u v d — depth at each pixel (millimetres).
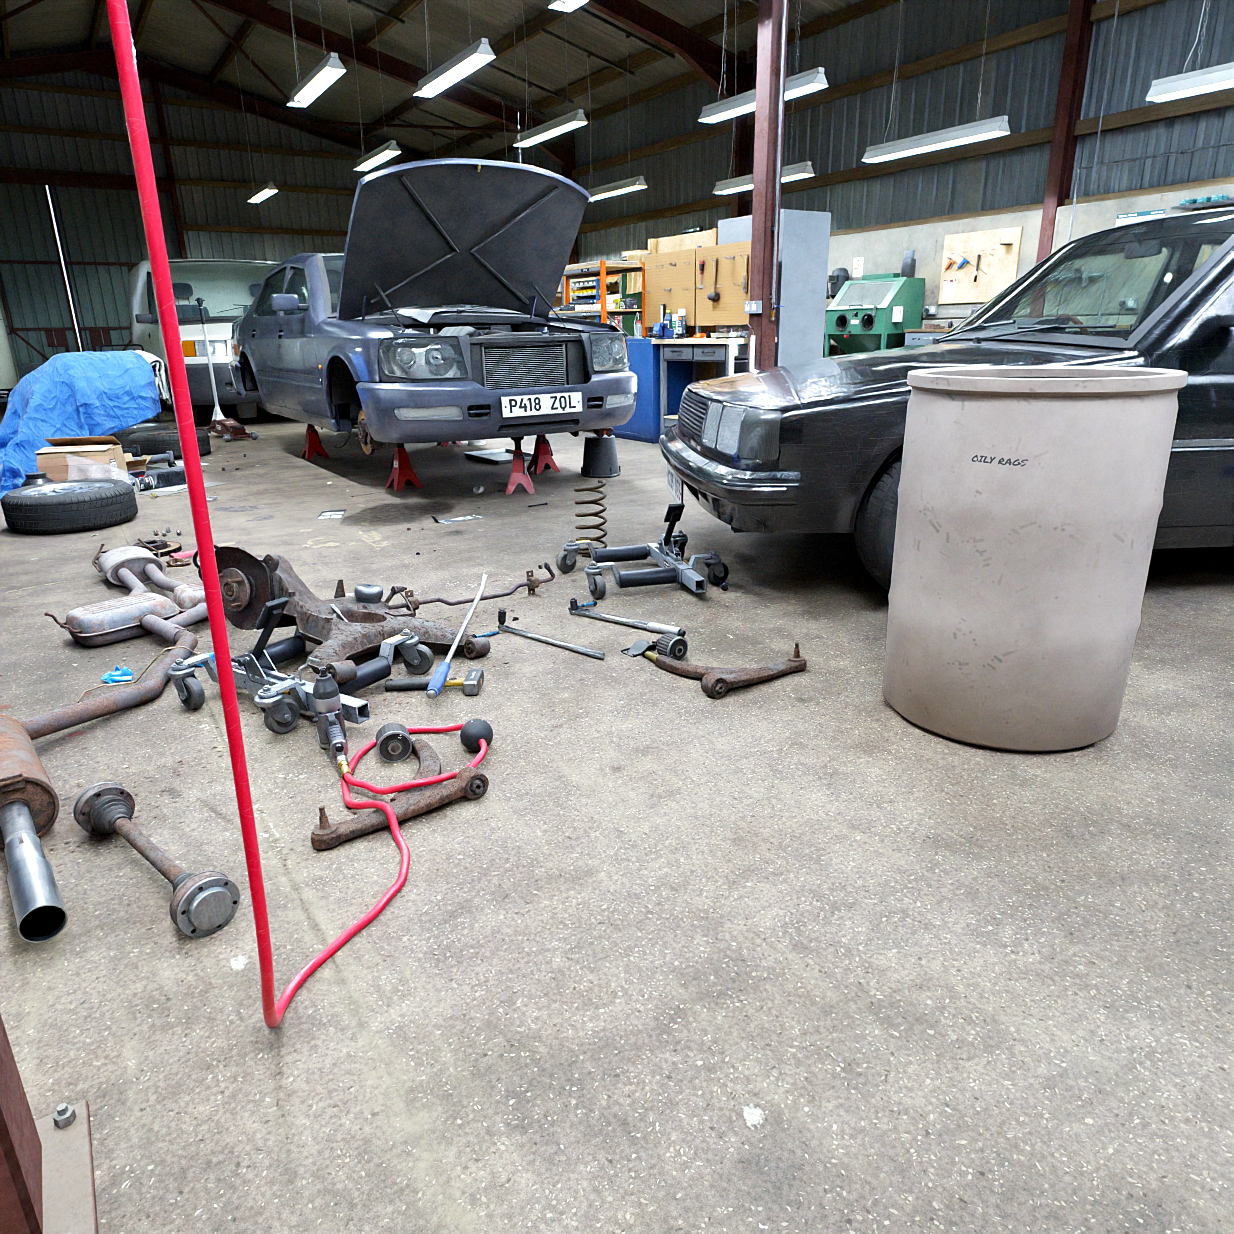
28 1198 929
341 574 3625
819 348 7016
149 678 2415
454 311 5776
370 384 4725
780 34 5796
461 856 1657
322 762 2033
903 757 2000
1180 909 1467
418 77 13541
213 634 951
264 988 1127
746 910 1487
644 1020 1255
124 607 2873
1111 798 1811
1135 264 7760
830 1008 1270
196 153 16370
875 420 2737
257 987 1334
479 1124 1096
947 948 1387
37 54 14745
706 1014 1263
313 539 4258
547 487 5539
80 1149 1060
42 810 1733
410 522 4596
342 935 1421
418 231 5096
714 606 3109
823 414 2737
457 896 1539
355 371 4876
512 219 5309
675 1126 1087
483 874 1600
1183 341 2732
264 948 1096
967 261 9073
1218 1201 981
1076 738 1981
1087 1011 1255
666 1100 1124
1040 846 1651
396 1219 980
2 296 15387
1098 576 1848
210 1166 1047
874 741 2079
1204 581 3284
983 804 1798
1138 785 1859
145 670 2530
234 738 993
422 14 12050
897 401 2721
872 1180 1014
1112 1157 1035
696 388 3585
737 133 11553
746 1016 1258
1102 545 1825
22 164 15013
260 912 1075
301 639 2623
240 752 1001
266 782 1947
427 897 1538
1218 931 1412
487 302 5803
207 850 1693
